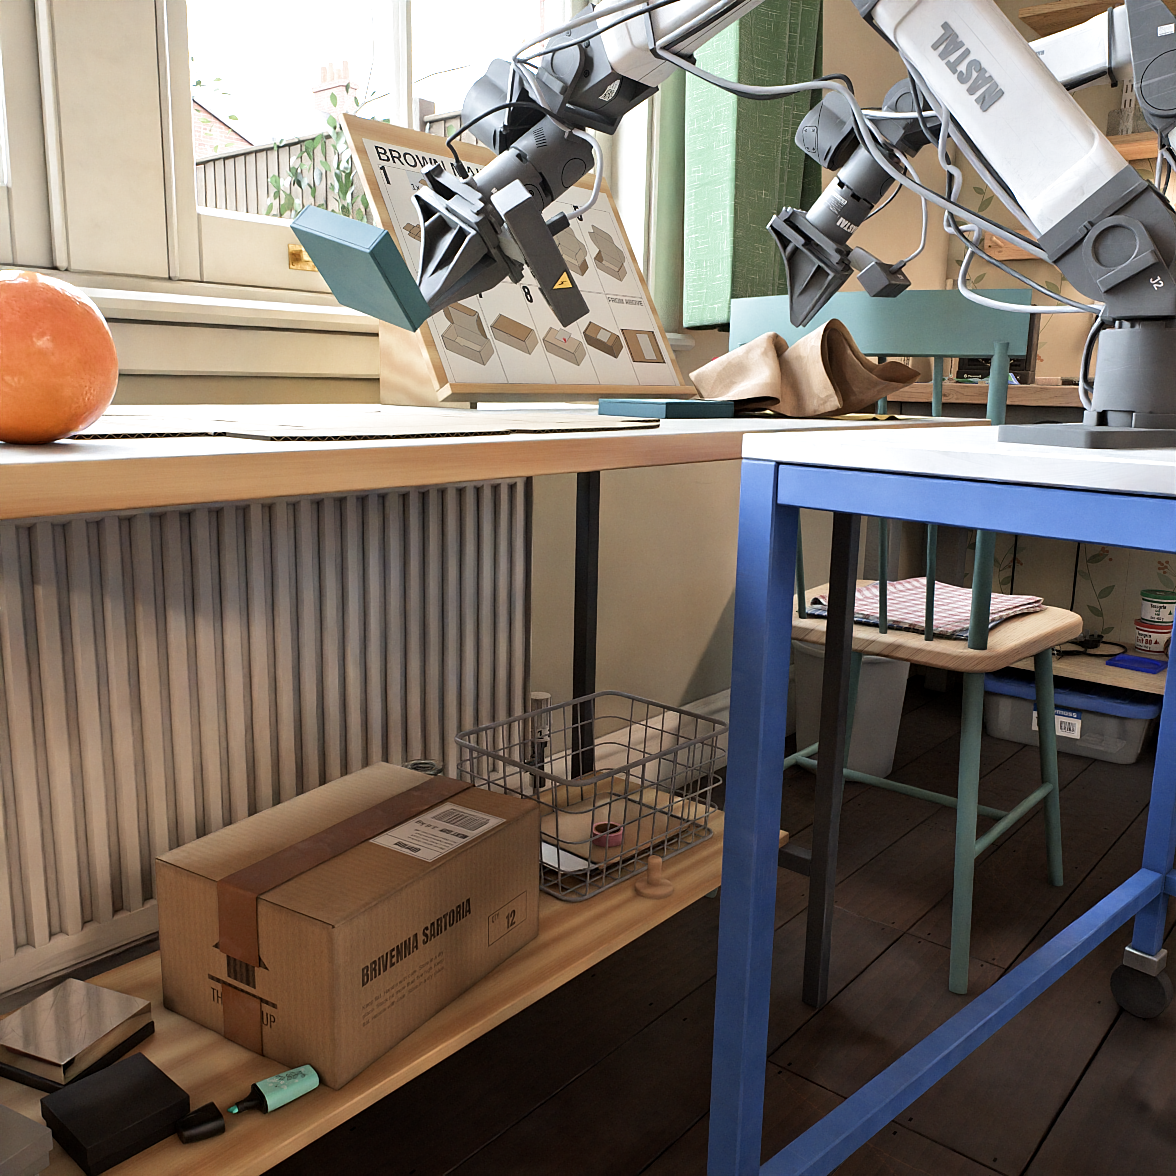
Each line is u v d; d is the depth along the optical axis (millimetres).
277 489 498
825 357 1068
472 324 1175
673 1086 1219
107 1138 777
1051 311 693
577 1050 1281
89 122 1169
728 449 789
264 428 626
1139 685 2212
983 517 561
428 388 1196
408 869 943
